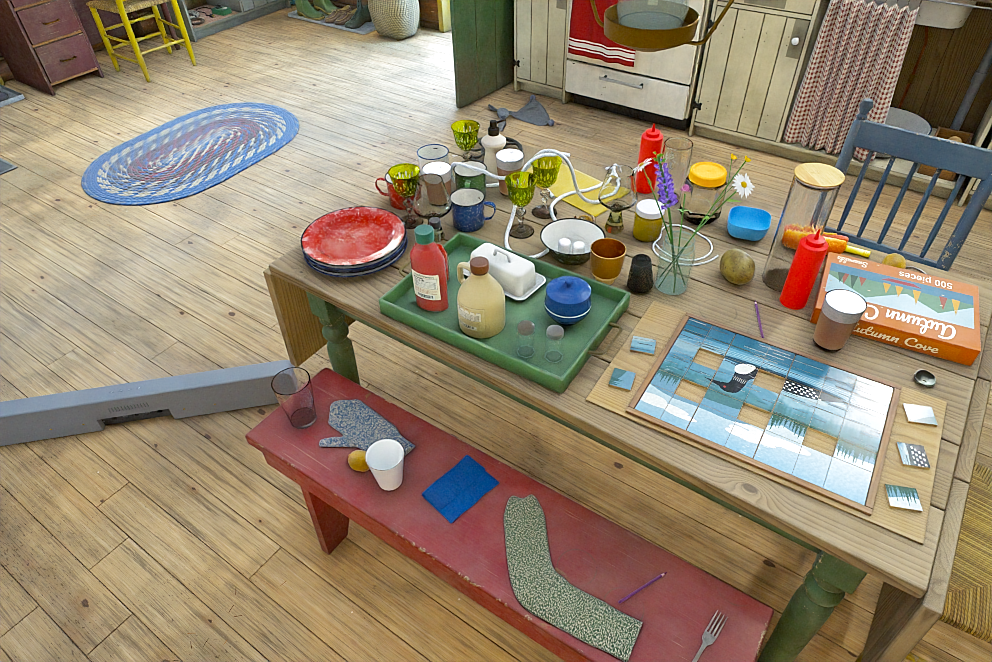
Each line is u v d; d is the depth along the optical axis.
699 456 1.154
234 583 1.793
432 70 4.437
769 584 1.752
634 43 1.114
